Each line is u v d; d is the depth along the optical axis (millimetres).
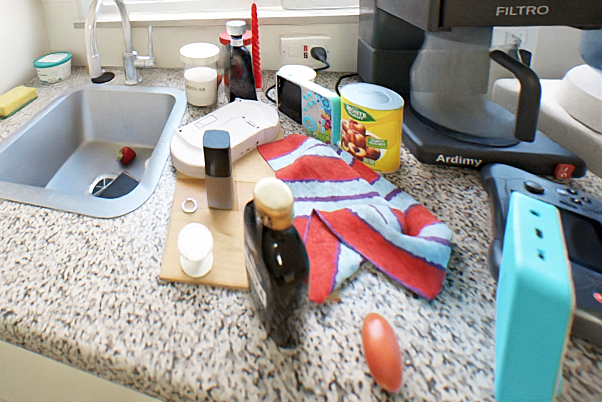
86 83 767
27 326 264
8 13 781
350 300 259
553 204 298
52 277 302
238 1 816
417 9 377
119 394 281
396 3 430
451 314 243
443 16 349
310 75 576
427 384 207
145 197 388
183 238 301
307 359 226
